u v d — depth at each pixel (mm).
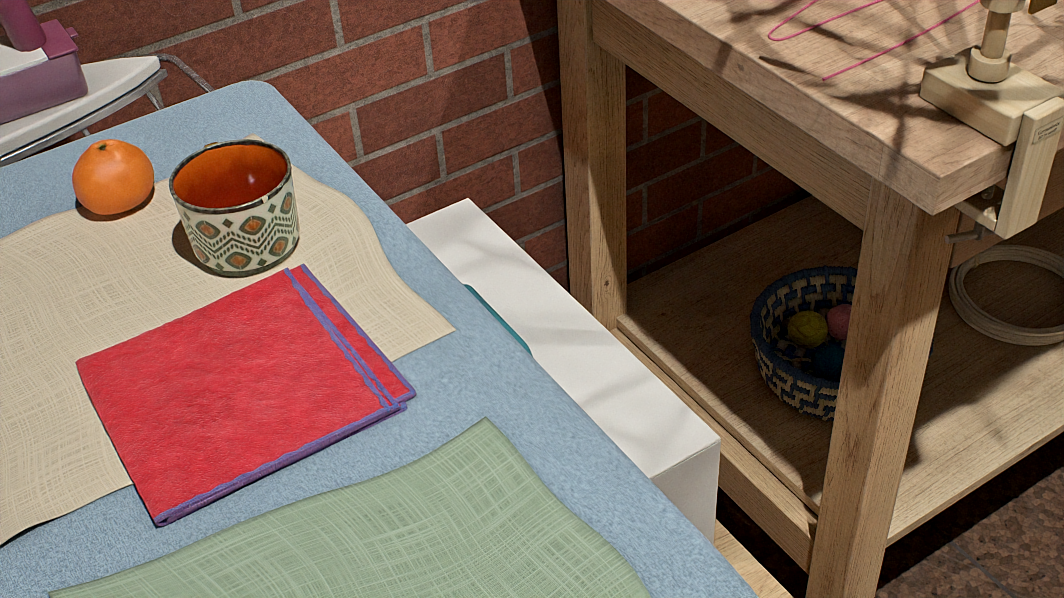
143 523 717
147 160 936
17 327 851
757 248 1885
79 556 702
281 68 1339
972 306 1736
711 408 1649
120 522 719
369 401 770
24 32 1020
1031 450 1576
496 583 671
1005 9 949
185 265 892
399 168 1507
